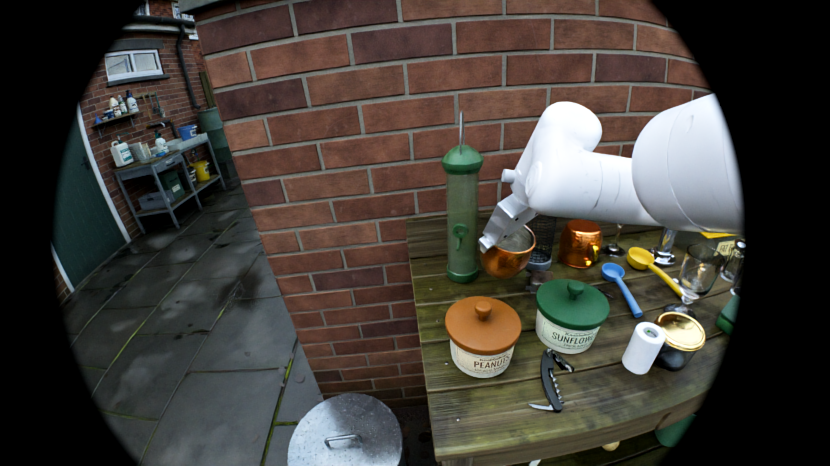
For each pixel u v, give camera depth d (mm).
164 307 2038
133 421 1236
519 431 387
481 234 763
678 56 626
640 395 397
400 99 678
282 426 1229
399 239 853
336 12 584
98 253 2722
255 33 593
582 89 673
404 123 701
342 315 985
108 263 2759
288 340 1676
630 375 429
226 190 4418
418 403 1247
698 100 140
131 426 1208
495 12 593
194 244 2908
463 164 542
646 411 374
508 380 460
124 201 3140
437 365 500
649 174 169
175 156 3308
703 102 132
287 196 780
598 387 423
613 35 612
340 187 771
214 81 634
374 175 760
